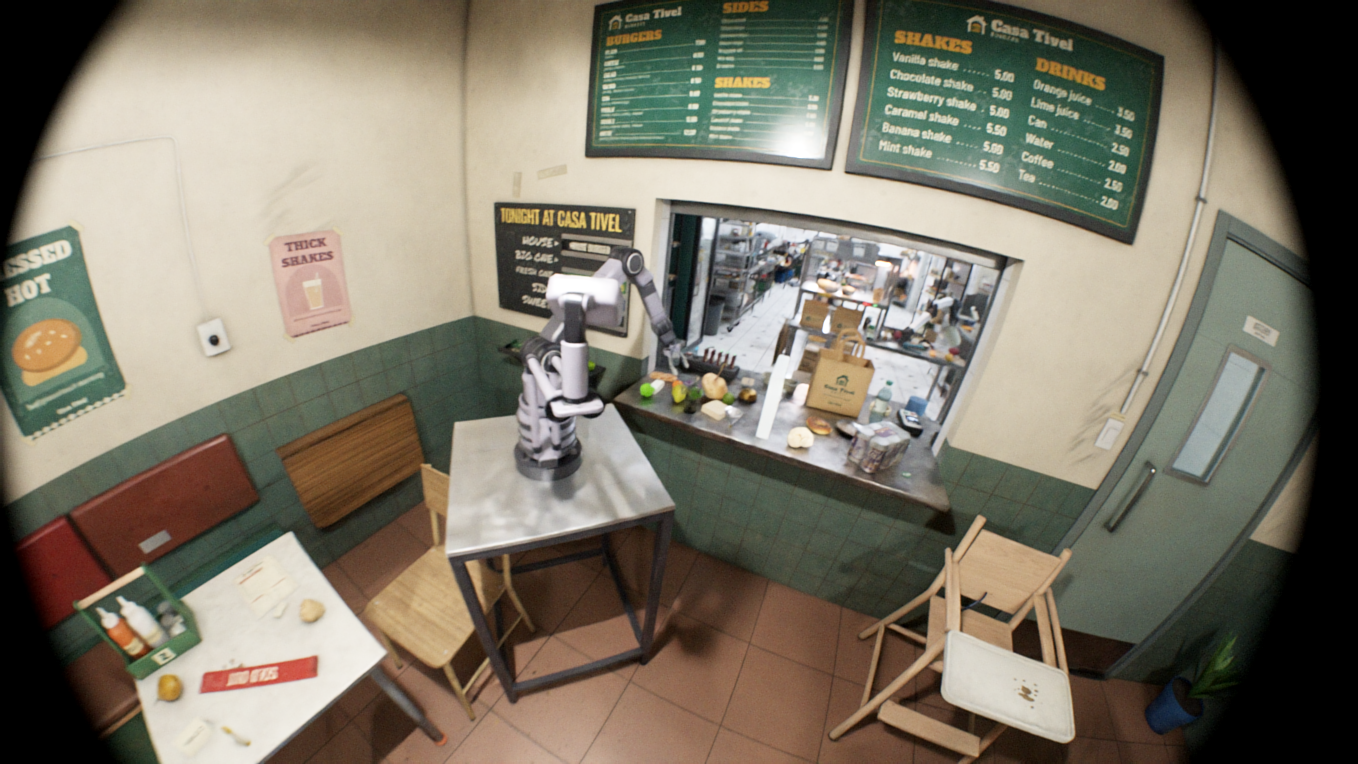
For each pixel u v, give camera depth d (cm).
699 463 177.6
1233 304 55.1
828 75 95.7
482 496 94.3
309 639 68.6
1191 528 77.9
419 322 181.5
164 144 62.7
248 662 57.6
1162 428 79.9
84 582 51.7
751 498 171.5
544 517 90.4
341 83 108.3
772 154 113.0
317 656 65.4
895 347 281.9
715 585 180.9
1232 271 52.7
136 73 44.5
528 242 172.6
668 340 126.5
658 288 165.3
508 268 184.5
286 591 77.5
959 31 73.2
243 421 113.4
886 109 92.7
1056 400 99.0
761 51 100.8
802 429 131.1
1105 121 62.3
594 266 161.3
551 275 173.7
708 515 187.5
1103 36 51.6
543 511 92.2
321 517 144.2
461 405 222.6
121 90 42.7
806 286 319.7
